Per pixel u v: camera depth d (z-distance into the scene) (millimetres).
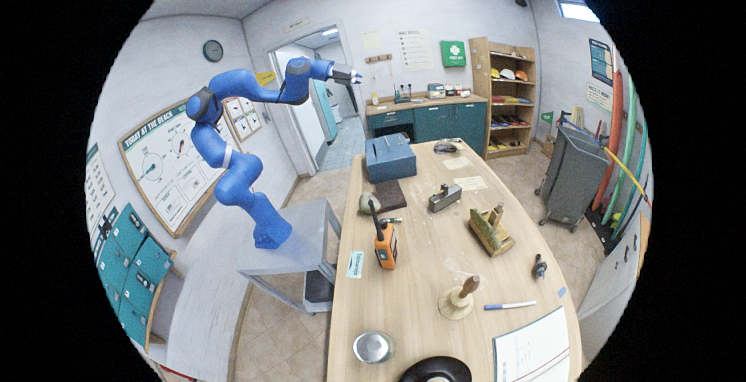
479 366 162
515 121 1920
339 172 2721
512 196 481
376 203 542
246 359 693
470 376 136
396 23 1465
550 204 1043
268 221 644
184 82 716
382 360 175
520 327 187
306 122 2662
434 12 1312
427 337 256
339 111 5085
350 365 231
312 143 2808
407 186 658
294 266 597
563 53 778
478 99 1629
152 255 327
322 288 1038
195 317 568
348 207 637
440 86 1750
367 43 1644
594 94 558
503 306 242
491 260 349
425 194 601
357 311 338
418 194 610
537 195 1410
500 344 177
